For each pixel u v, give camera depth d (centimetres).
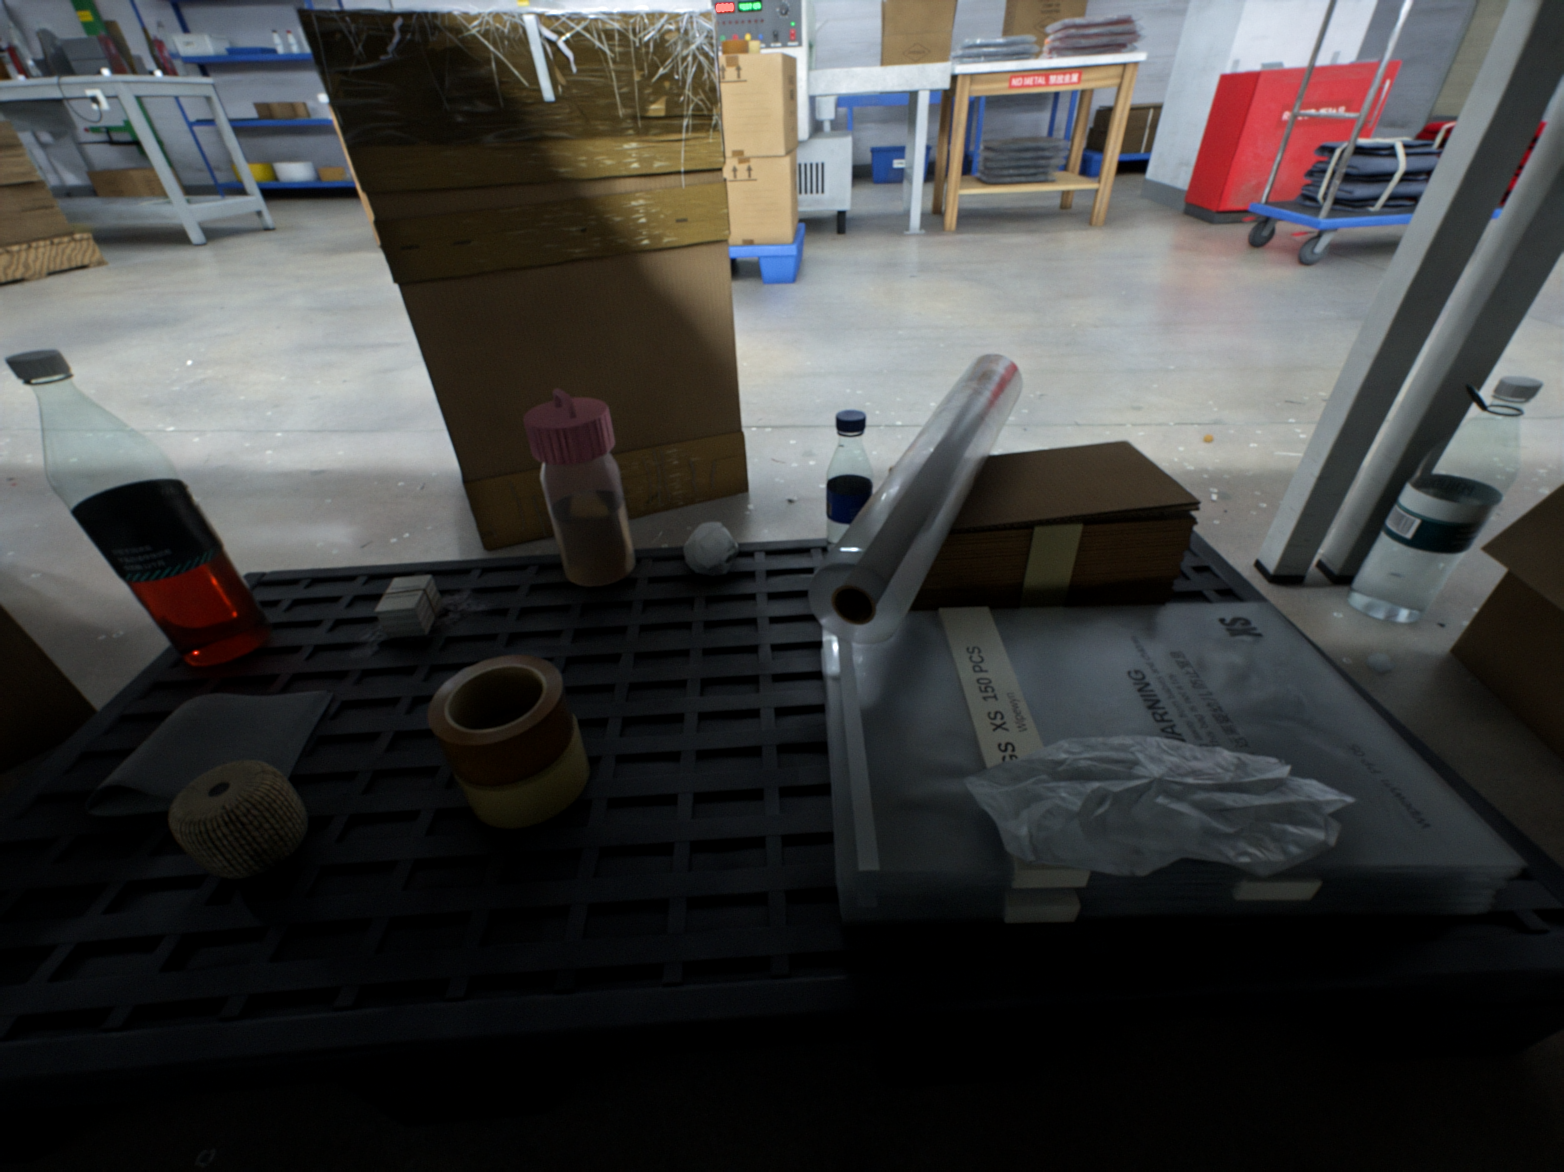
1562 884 51.6
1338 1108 53.3
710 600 85.3
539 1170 51.8
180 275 354.2
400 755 65.9
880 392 181.6
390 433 172.3
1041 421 162.1
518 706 63.6
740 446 132.8
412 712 71.5
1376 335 87.2
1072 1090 54.6
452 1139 53.6
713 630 80.5
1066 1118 53.1
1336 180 258.0
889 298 263.2
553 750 57.6
